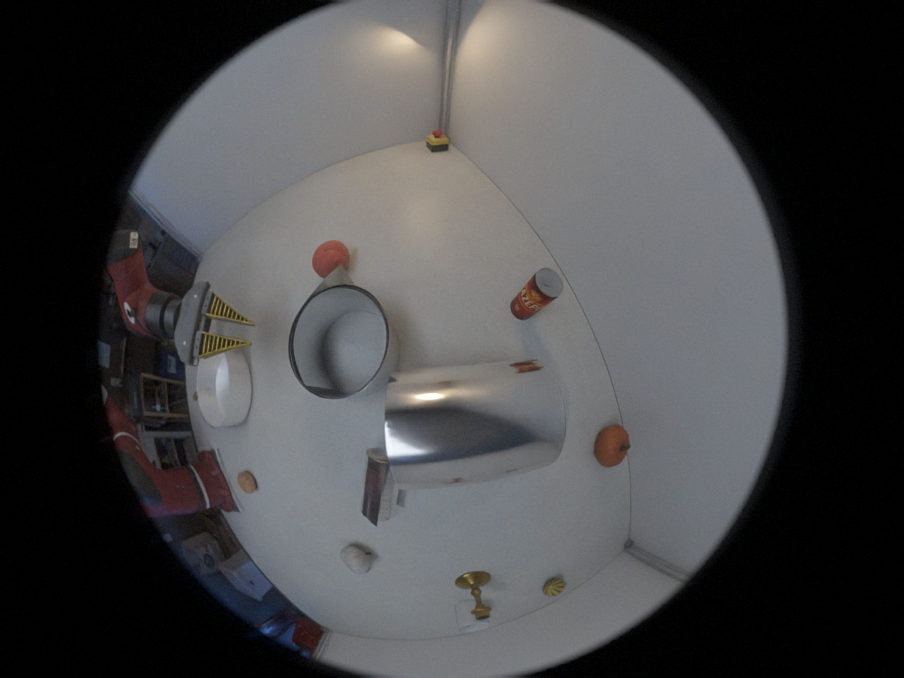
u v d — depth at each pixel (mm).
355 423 324
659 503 164
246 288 378
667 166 77
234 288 376
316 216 443
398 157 532
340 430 318
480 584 210
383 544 254
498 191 496
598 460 293
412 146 561
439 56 201
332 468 295
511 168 406
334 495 279
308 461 293
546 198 363
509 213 471
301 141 357
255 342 344
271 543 194
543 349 378
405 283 397
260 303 369
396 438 175
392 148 555
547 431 182
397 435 176
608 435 292
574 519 276
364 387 247
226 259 402
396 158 530
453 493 299
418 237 429
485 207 470
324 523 254
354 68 176
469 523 281
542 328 390
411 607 177
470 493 300
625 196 185
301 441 303
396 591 202
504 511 290
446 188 485
